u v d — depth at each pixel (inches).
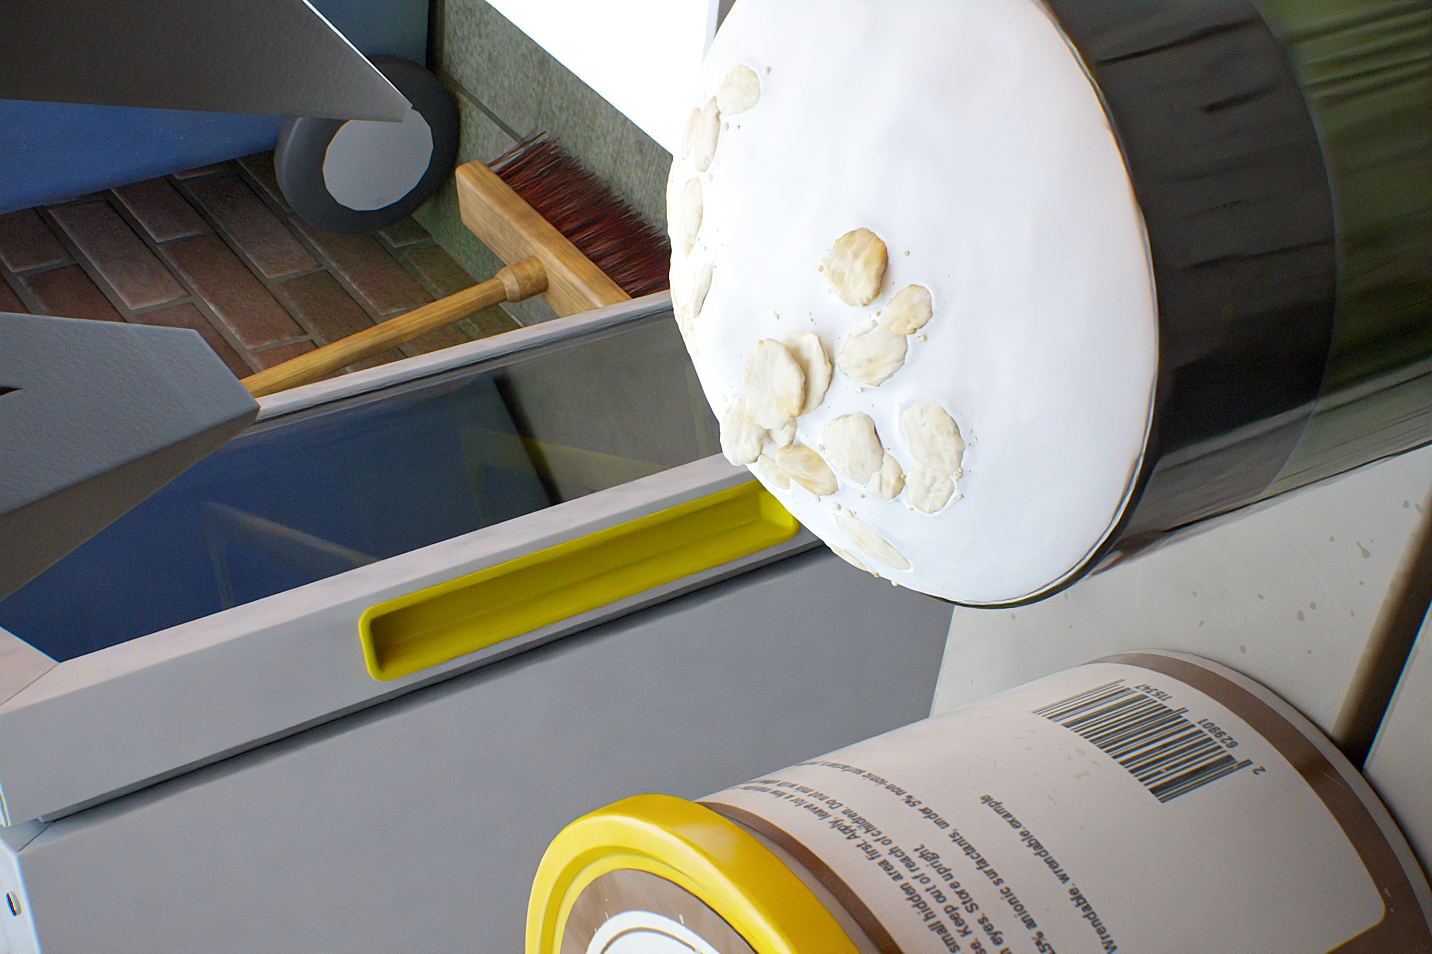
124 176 79.96
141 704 29.48
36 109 75.98
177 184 92.90
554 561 33.44
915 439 8.00
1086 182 7.51
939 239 7.71
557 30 16.23
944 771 12.66
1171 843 12.39
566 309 73.93
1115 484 7.93
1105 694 13.60
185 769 30.61
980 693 16.41
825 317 8.07
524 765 32.98
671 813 12.08
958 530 8.27
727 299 8.40
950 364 7.82
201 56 4.79
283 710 30.65
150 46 4.59
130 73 4.59
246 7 4.81
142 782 30.28
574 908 13.30
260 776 30.57
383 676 31.36
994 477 7.99
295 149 82.10
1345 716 13.27
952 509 8.18
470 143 86.15
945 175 7.68
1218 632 14.00
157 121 79.33
